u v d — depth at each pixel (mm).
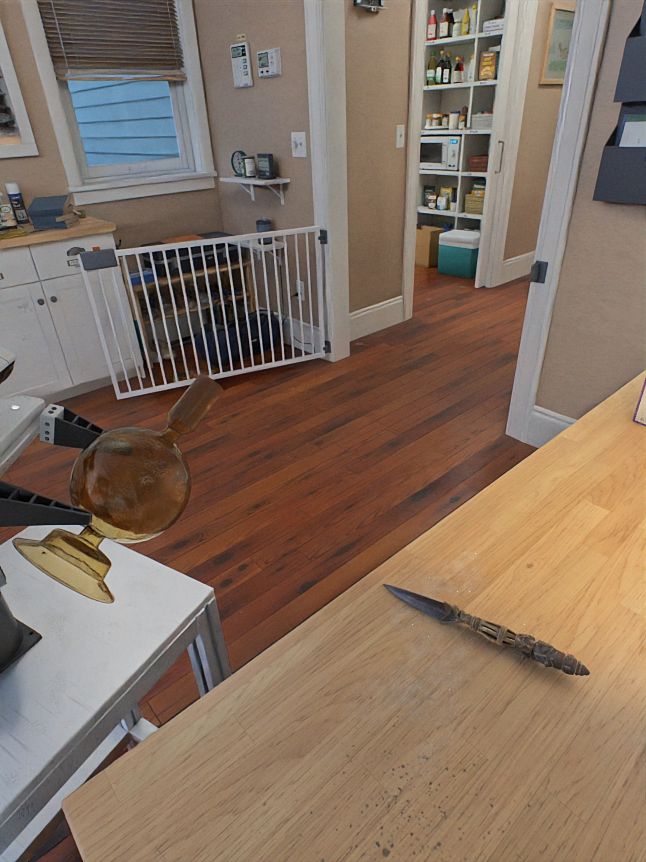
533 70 3662
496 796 453
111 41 2732
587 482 822
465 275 4586
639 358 1831
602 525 737
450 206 4896
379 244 3295
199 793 465
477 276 4248
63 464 2309
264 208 3110
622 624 596
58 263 2519
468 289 4299
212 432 2494
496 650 575
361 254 3225
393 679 550
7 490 375
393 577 671
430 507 1955
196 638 738
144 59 2868
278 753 491
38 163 2706
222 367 3131
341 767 478
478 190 4608
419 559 696
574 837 425
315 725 512
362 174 2999
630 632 587
